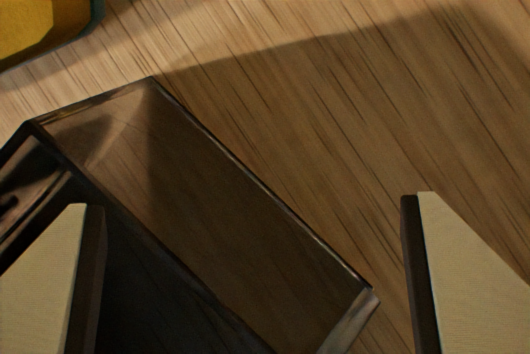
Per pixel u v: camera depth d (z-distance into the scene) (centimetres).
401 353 36.8
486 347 14.8
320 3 35.7
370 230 36.4
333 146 36.2
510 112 35.0
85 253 16.7
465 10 34.8
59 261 16.5
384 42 35.5
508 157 35.2
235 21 36.3
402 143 35.8
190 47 36.7
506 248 35.6
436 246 16.4
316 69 36.0
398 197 36.1
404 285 36.4
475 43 34.9
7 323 15.5
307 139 36.4
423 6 35.1
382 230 36.3
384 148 35.9
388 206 36.2
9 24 34.1
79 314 15.9
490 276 15.9
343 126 36.1
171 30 36.7
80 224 17.1
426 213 17.0
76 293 16.2
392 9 35.3
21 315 15.6
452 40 35.0
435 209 17.1
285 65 36.2
